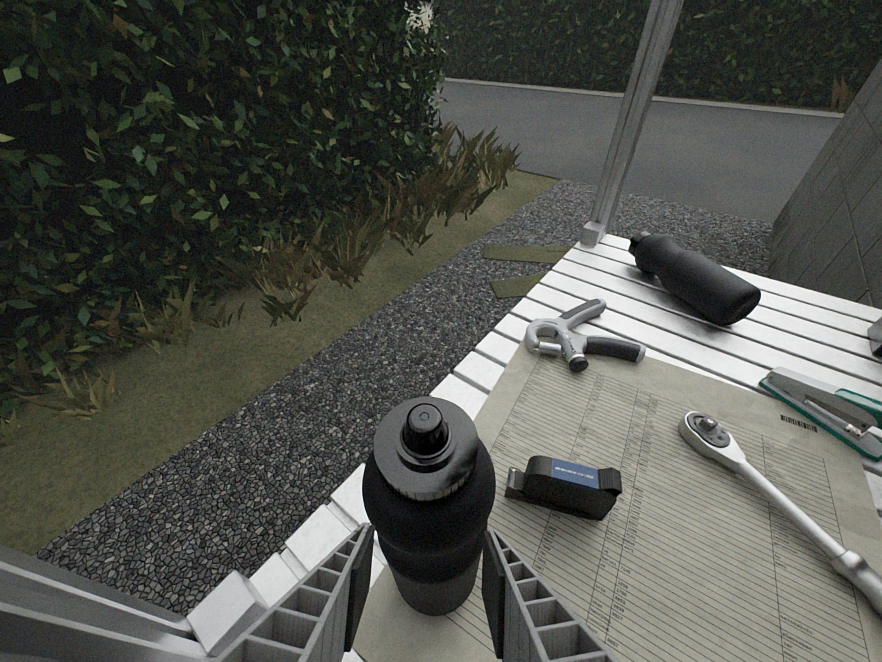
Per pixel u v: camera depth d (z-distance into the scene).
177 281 1.847
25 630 0.146
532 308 0.605
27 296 1.380
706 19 6.274
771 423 0.431
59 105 1.276
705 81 6.779
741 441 0.414
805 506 0.359
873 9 5.280
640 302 0.615
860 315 0.583
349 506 0.363
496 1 8.223
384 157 2.488
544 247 2.295
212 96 1.728
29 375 1.407
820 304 0.606
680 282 0.586
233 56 1.632
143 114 1.413
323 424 1.320
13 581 0.157
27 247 1.293
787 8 5.688
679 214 2.666
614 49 7.388
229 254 1.847
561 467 0.326
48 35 1.157
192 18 1.466
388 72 2.475
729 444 0.388
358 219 2.399
